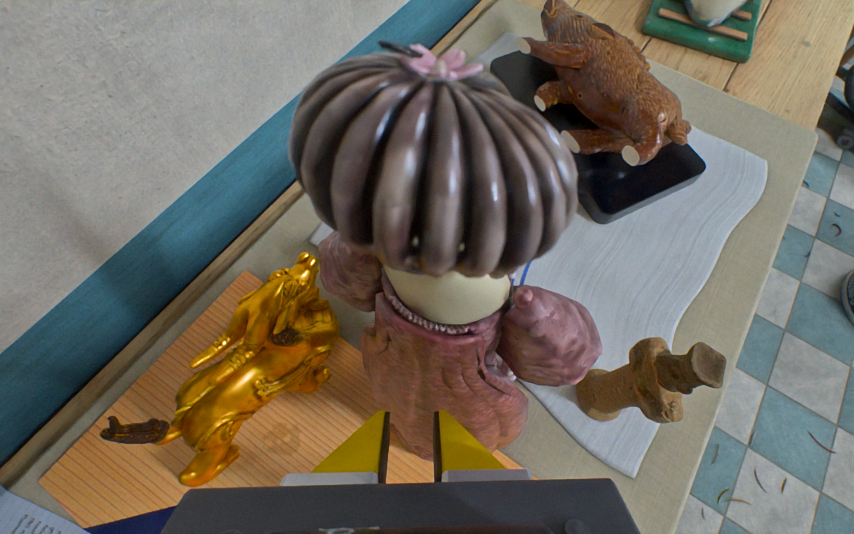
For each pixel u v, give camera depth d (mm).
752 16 664
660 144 417
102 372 419
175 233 421
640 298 456
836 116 1772
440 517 103
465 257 62
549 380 161
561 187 62
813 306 1399
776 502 1148
